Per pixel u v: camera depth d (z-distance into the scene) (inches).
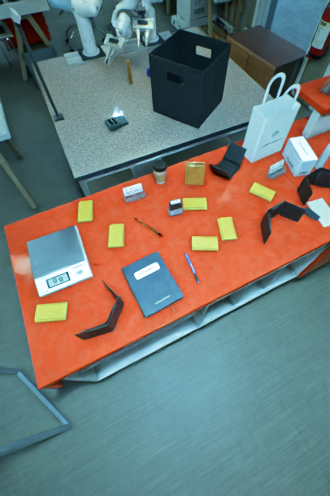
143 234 43.88
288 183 49.57
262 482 55.35
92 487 54.81
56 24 156.00
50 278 38.60
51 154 102.69
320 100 50.32
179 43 61.93
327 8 89.81
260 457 57.38
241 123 63.52
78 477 55.58
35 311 37.49
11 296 74.72
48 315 36.70
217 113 65.35
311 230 44.46
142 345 59.00
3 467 56.31
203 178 47.74
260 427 60.03
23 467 56.32
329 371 65.76
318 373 65.53
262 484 55.20
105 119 63.96
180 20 146.29
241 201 47.40
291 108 44.81
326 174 46.61
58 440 58.64
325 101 50.17
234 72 74.43
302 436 59.25
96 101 67.46
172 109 62.04
